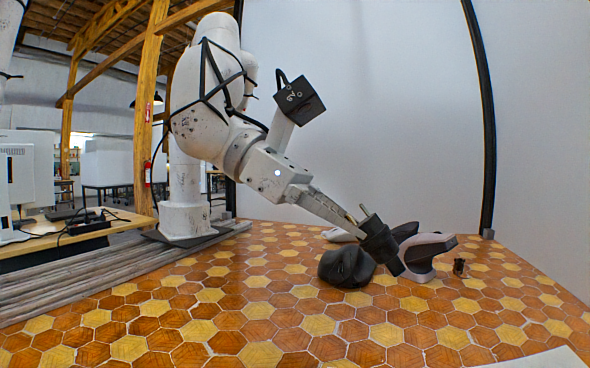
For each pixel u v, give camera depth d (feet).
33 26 11.463
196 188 1.737
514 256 1.167
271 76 2.537
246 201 2.778
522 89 1.083
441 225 1.964
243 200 2.794
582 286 0.473
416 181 2.042
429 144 1.964
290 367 0.585
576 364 0.212
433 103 1.907
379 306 0.908
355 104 2.212
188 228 1.629
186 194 1.673
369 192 2.230
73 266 1.019
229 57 1.008
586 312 0.372
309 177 0.991
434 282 1.056
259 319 0.848
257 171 0.841
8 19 0.324
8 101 12.167
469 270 1.118
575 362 0.221
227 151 0.908
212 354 0.622
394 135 2.092
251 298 1.012
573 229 0.626
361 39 2.109
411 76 1.962
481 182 1.775
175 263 1.351
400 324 0.757
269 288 1.116
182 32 21.316
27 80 13.753
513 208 1.316
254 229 2.283
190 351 0.621
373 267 1.199
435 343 0.606
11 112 12.054
